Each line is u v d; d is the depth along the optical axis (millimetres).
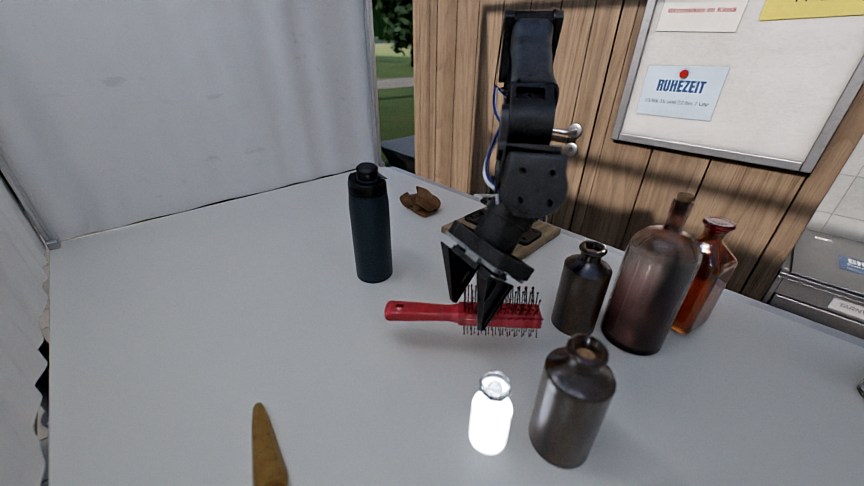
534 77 418
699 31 933
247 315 583
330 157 1196
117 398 443
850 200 1693
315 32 1014
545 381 353
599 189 1283
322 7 1004
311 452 389
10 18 633
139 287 644
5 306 473
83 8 690
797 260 1513
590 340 345
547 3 1193
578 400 323
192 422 417
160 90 819
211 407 434
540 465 381
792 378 489
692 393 465
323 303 613
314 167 1167
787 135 883
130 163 828
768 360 517
